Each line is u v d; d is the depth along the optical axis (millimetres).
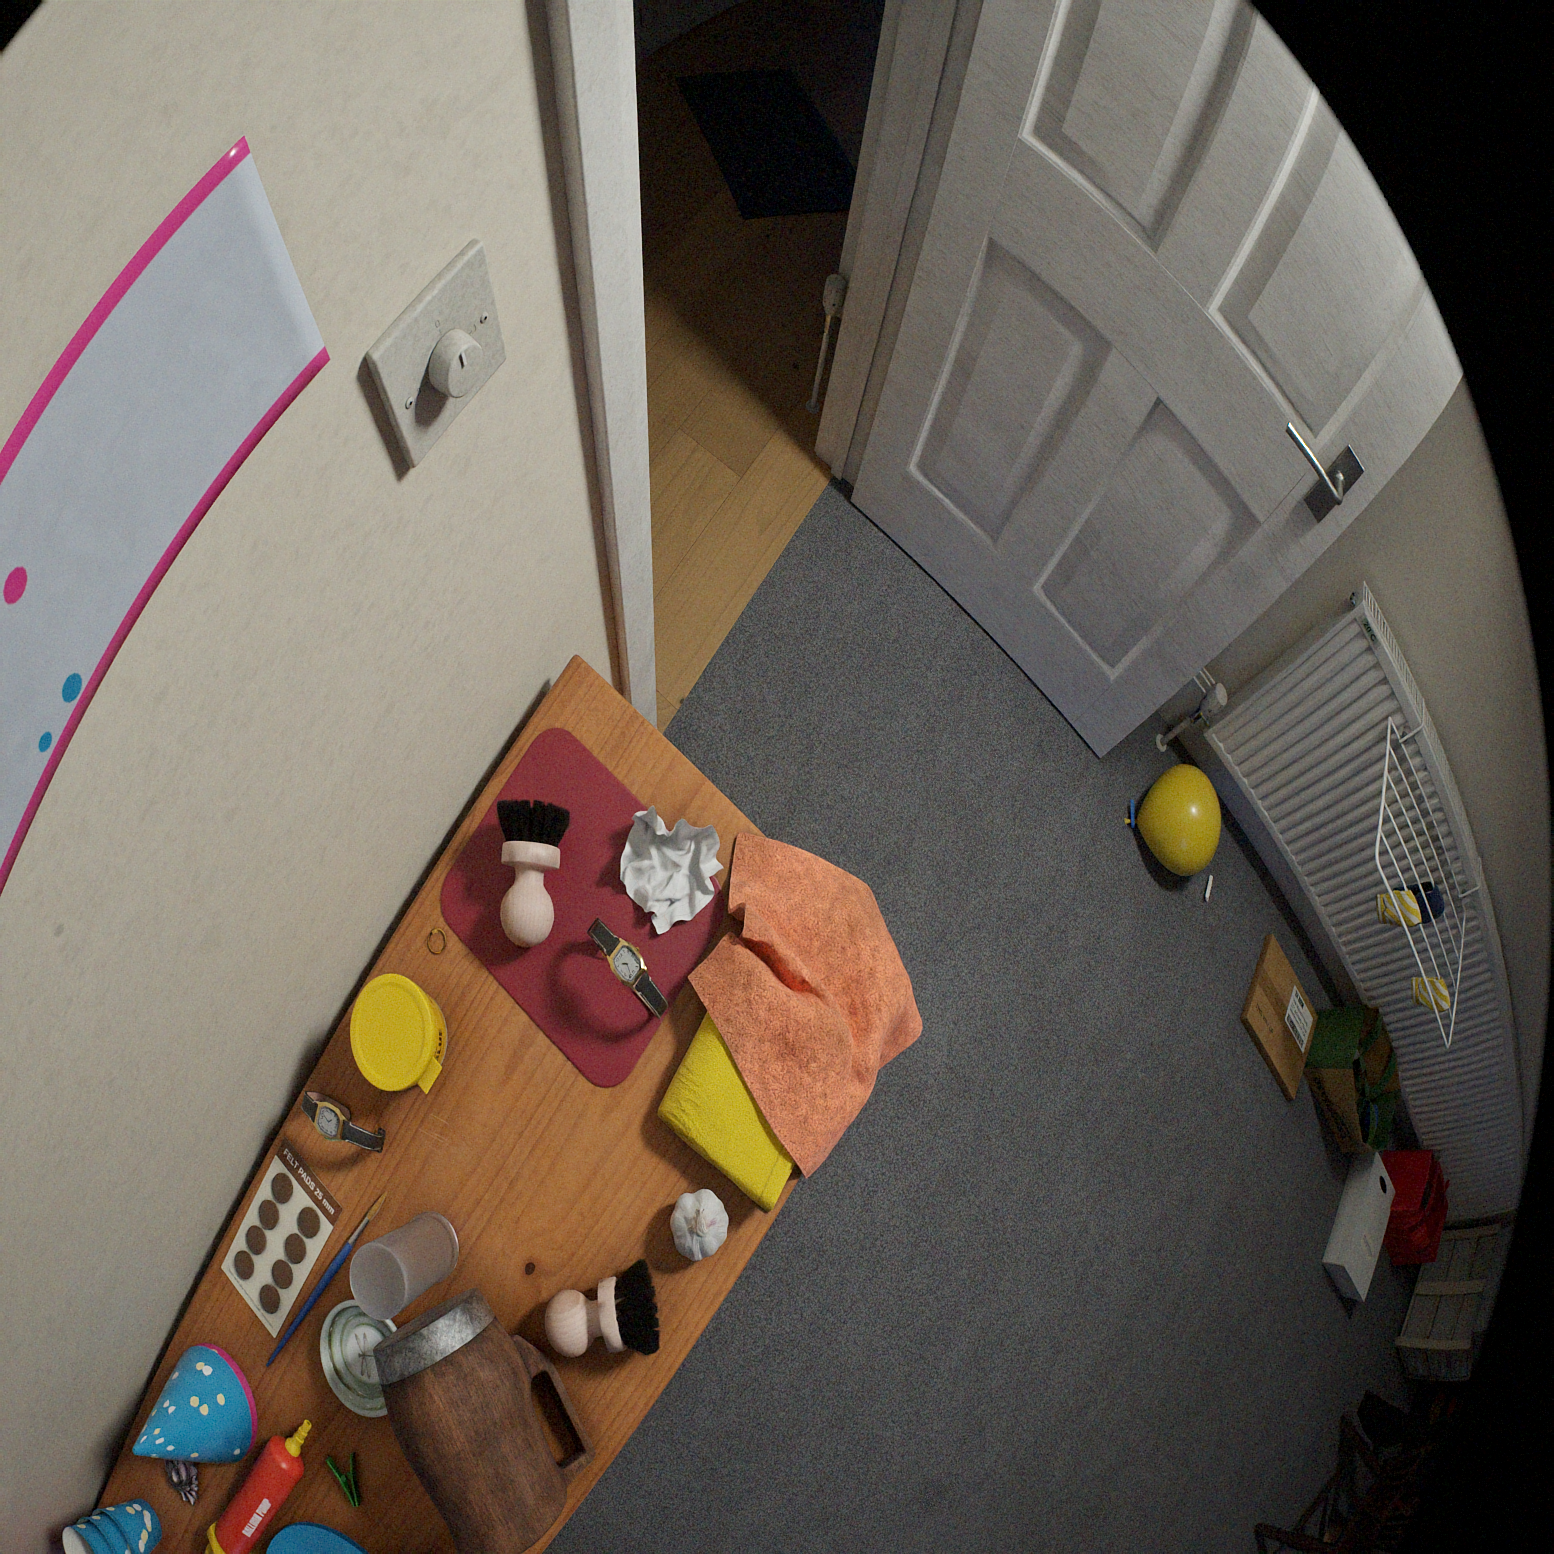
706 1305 659
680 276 1836
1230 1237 1396
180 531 290
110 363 201
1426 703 781
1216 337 693
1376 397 464
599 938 660
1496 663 492
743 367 1777
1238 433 765
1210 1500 1269
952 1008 1520
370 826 621
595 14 275
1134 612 1218
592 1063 695
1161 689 1274
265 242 237
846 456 1635
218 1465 632
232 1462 615
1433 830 833
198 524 298
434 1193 680
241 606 359
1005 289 969
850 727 1618
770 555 1686
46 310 161
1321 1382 1279
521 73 289
